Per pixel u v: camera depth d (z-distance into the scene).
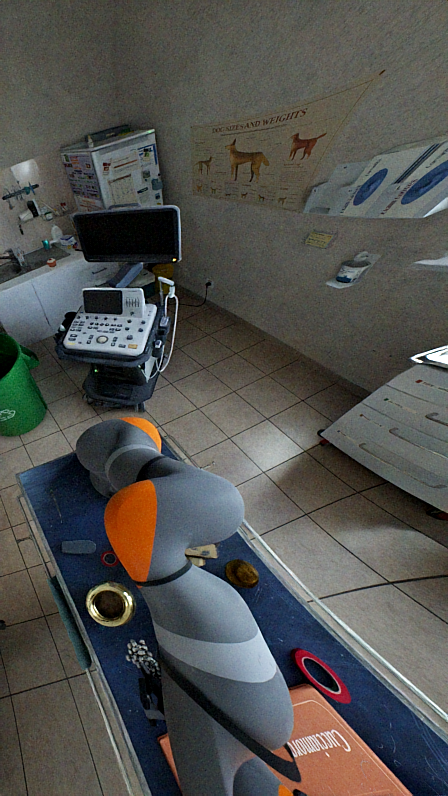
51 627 1.304
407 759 0.544
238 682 0.285
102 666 0.701
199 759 0.287
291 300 1.642
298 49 1.038
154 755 0.597
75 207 2.449
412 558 1.058
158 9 1.340
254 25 1.104
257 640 0.306
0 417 1.991
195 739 0.291
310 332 1.628
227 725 0.278
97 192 1.996
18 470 2.057
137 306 1.583
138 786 0.947
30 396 2.023
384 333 1.243
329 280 1.273
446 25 0.863
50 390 2.472
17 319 2.696
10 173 2.115
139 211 1.282
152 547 0.377
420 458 0.989
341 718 0.562
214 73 1.256
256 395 1.787
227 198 1.624
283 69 1.080
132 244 1.468
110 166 1.790
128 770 0.964
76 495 1.111
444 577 1.020
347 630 0.638
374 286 1.181
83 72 1.676
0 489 1.999
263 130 1.213
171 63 1.387
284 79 1.087
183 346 2.297
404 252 1.051
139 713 0.630
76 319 1.807
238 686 0.284
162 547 0.374
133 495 0.429
